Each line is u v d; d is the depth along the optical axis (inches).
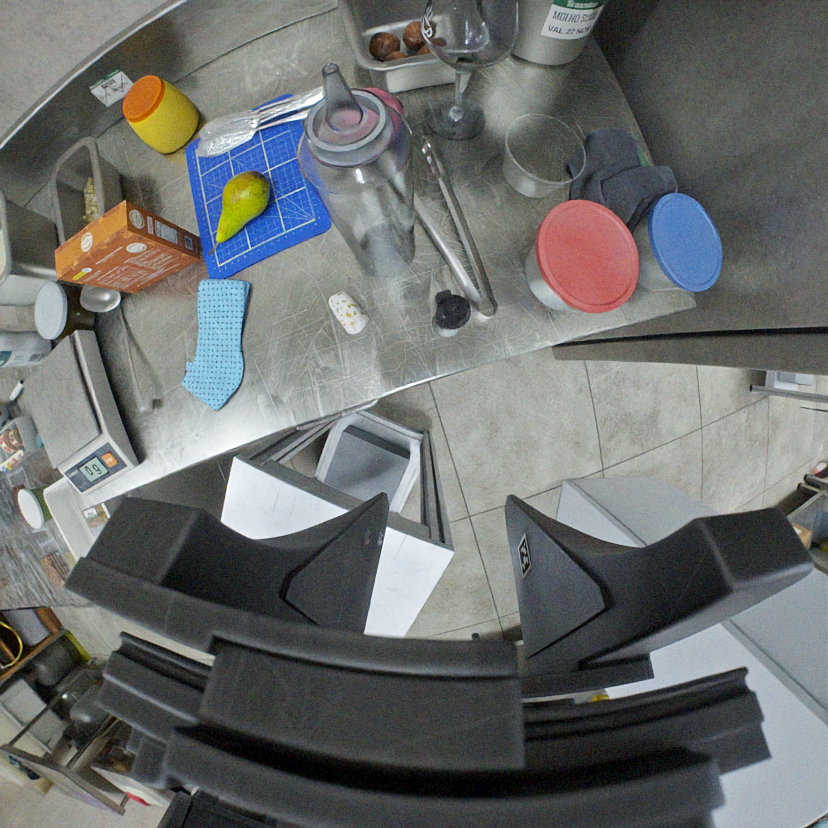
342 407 14.66
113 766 33.95
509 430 49.85
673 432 50.52
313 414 14.69
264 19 8.62
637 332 22.19
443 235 12.95
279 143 11.38
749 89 6.07
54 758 45.22
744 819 9.13
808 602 15.86
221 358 13.80
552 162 12.00
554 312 13.80
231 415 14.61
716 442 51.25
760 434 51.18
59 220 9.26
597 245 10.33
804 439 51.94
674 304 13.62
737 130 7.48
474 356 14.24
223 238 12.00
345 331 13.87
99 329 13.17
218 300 12.94
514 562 4.82
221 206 12.03
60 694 49.12
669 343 18.91
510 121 11.46
